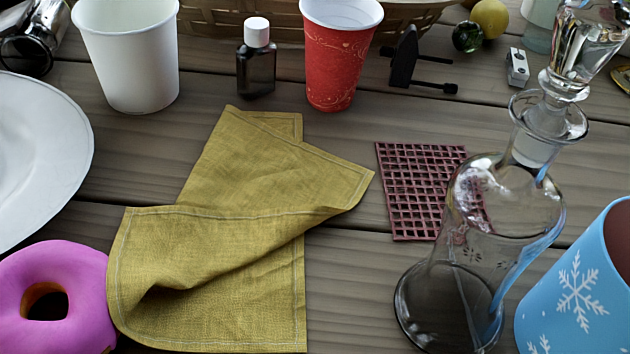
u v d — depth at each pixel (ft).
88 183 1.274
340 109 1.577
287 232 1.184
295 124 1.516
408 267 1.193
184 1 1.639
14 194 1.140
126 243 1.104
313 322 1.067
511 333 1.090
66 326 0.873
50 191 1.137
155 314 1.031
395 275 1.173
